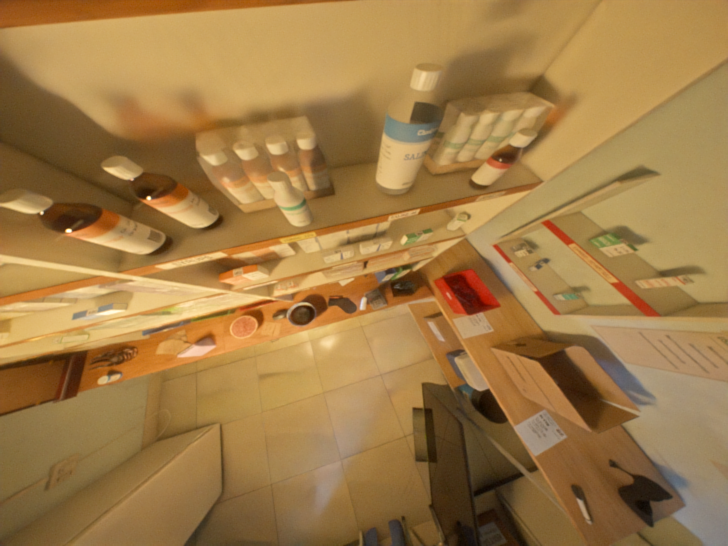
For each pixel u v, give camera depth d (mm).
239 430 1368
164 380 1526
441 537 1012
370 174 339
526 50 239
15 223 181
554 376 798
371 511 1169
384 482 1230
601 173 552
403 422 1378
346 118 264
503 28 211
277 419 1396
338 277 739
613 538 597
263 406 1435
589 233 583
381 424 1374
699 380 519
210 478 1151
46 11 65
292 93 219
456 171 340
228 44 170
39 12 65
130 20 145
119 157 176
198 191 319
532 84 287
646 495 584
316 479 1241
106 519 727
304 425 1377
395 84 238
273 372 1544
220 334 897
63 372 779
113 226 201
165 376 1540
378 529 1133
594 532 604
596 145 253
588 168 573
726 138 374
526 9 200
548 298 715
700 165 409
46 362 748
